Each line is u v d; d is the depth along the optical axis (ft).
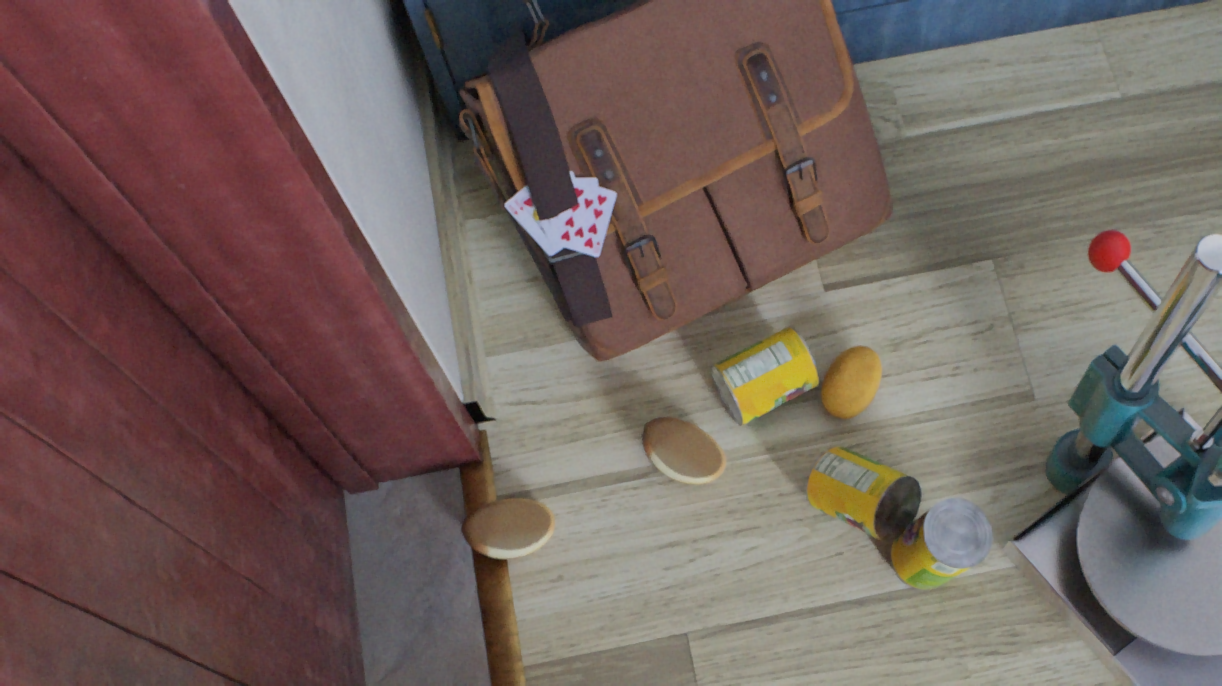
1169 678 3.985
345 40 3.475
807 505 4.329
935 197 4.693
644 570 4.268
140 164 2.570
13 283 2.326
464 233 4.662
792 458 4.384
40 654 2.160
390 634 4.218
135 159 2.553
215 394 3.278
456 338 4.344
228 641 3.029
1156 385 3.652
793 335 4.261
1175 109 4.792
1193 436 3.529
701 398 4.462
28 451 2.257
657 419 4.240
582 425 4.439
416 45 4.728
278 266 3.020
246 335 3.263
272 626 3.357
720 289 4.207
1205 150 4.733
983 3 4.688
